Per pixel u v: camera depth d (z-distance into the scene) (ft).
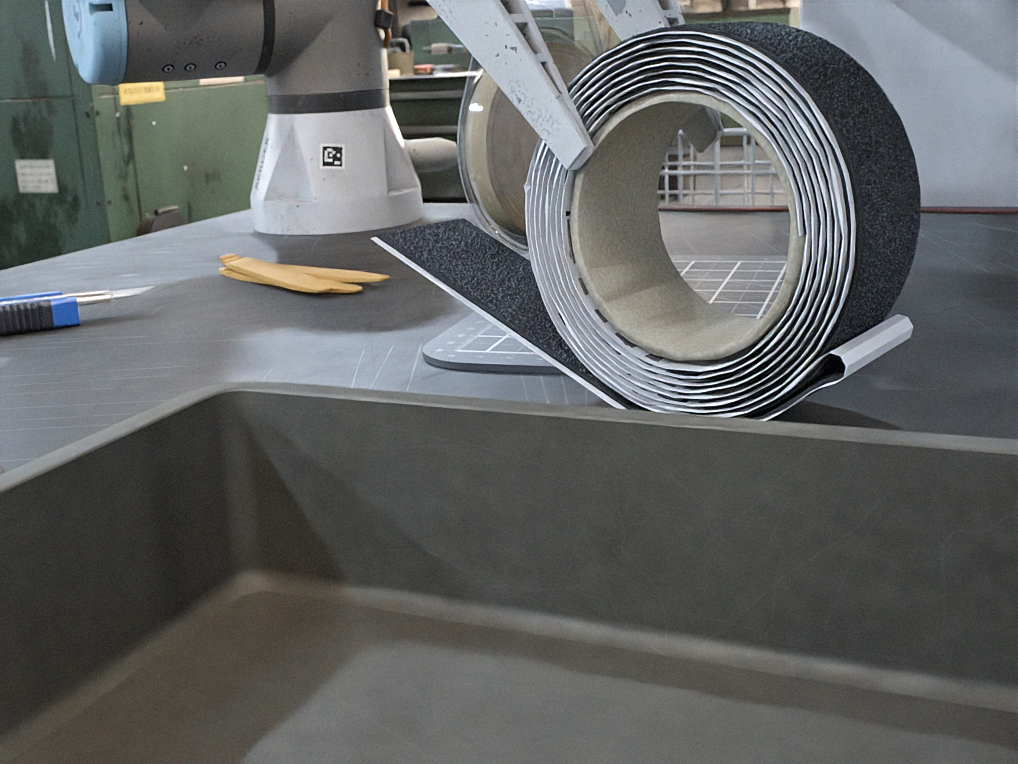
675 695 0.760
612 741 0.715
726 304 1.827
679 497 0.791
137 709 0.779
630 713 0.743
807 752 0.693
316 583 0.932
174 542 0.877
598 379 1.360
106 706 0.784
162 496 0.862
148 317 2.008
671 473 0.789
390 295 2.078
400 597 0.901
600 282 1.335
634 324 1.322
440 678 0.796
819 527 0.757
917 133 3.200
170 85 10.483
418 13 23.029
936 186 3.213
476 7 1.296
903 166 1.213
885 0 3.151
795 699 0.748
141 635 0.850
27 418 1.471
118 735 0.750
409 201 2.897
